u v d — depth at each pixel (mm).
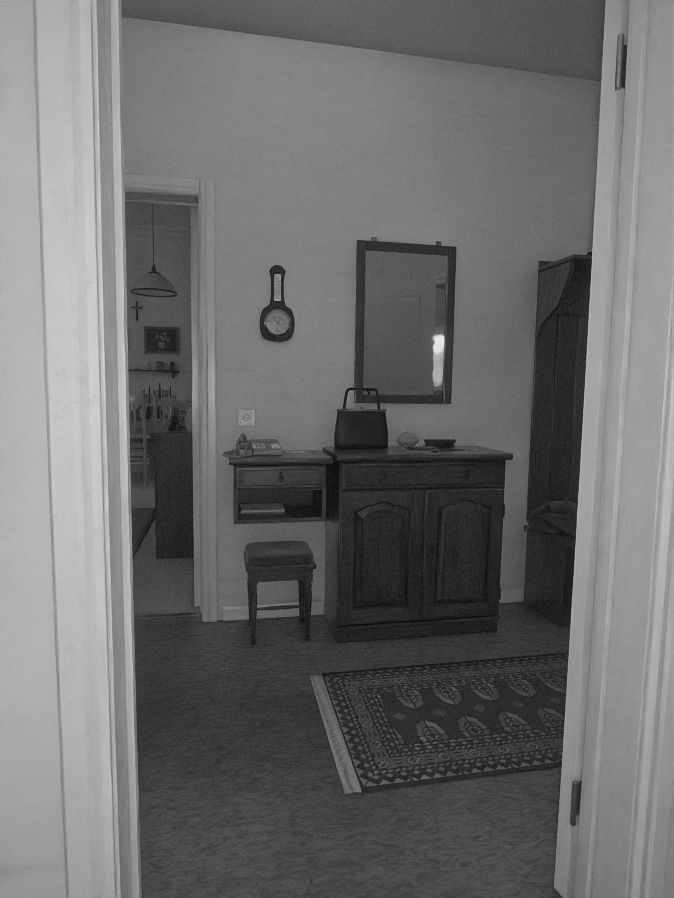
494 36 2593
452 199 2865
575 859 1281
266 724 1969
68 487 796
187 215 7516
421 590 2661
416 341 2894
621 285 1072
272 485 2532
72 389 783
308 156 2706
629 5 1067
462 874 1363
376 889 1318
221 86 2599
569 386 3082
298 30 2572
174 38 2539
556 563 2840
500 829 1506
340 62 2690
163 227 8052
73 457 793
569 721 1262
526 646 2604
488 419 3026
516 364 3025
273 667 2375
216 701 2109
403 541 2608
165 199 2669
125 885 929
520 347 3019
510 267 2962
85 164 759
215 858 1399
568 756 1267
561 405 3084
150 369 8501
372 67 2721
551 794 1641
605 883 1140
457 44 2659
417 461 2586
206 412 2725
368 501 2549
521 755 1808
